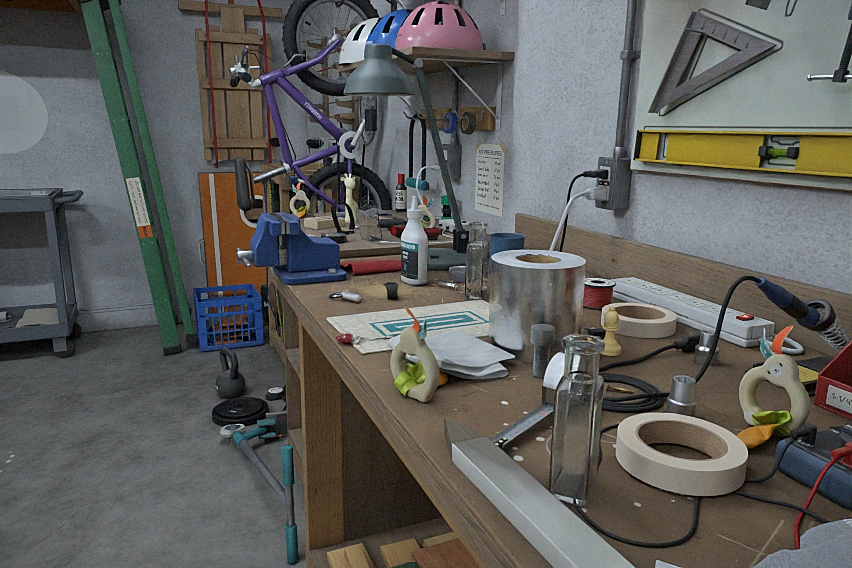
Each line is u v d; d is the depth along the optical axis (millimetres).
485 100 1858
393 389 784
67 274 3582
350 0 2422
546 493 534
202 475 2266
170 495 2146
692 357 907
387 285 1173
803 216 978
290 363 2351
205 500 2119
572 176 1501
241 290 3842
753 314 1031
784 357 664
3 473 2279
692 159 1124
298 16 2358
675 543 501
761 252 1049
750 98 1025
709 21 1071
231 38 3643
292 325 2322
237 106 3758
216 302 3415
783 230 1010
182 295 3398
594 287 1121
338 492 1566
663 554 492
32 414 2725
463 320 1053
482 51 1657
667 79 1156
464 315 1080
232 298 3763
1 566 1815
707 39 1093
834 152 895
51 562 1829
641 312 1070
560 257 917
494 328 905
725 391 793
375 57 1328
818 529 515
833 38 899
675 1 1152
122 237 3742
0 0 3261
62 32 3417
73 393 2932
